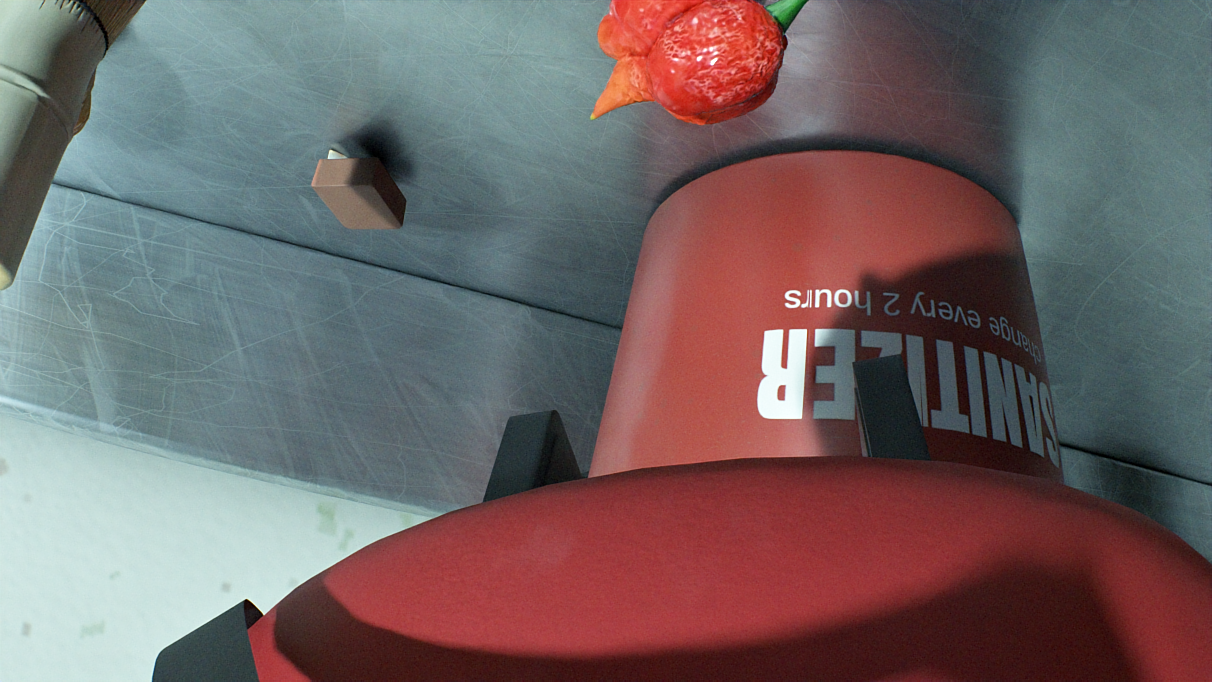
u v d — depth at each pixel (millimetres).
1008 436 228
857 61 232
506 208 332
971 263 250
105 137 314
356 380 369
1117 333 355
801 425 227
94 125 307
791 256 252
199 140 311
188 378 346
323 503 374
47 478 336
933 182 260
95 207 353
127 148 320
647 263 300
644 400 263
